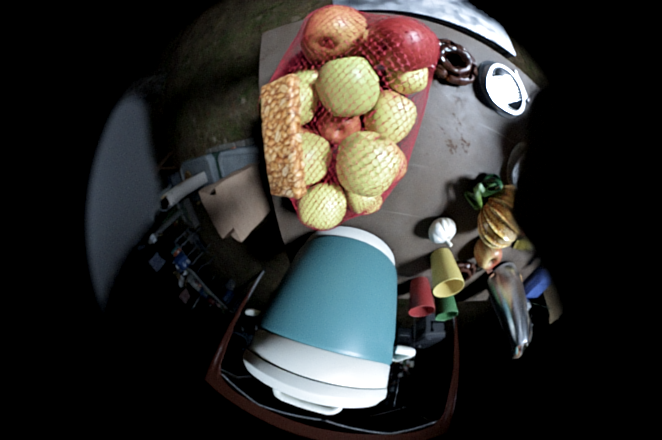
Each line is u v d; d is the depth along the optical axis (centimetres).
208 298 257.6
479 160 20.0
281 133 11.8
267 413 65.3
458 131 18.7
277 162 13.5
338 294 21.7
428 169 24.4
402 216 31.3
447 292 29.1
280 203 36.7
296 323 17.9
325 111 17.6
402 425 84.1
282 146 12.4
